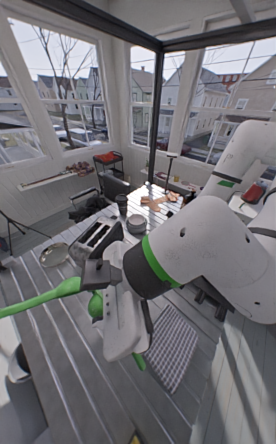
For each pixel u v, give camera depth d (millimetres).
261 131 367
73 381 395
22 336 464
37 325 488
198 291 585
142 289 191
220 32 536
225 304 531
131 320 189
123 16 1433
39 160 1701
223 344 1065
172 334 438
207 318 527
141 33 577
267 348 1057
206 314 532
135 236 820
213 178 477
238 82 1204
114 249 302
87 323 497
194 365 435
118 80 1861
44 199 1942
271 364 993
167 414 359
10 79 1250
